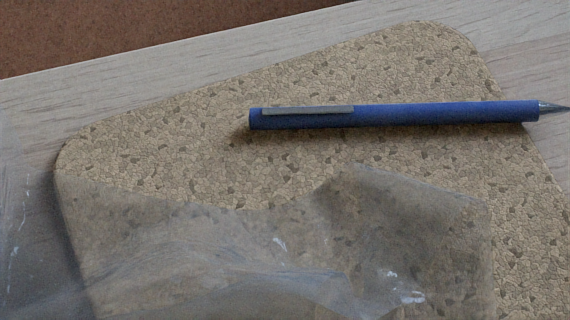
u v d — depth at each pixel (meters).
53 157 0.437
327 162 0.431
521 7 0.479
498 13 0.477
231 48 0.467
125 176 0.427
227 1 1.450
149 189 0.424
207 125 0.440
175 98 0.447
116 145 0.435
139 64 0.462
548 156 0.437
